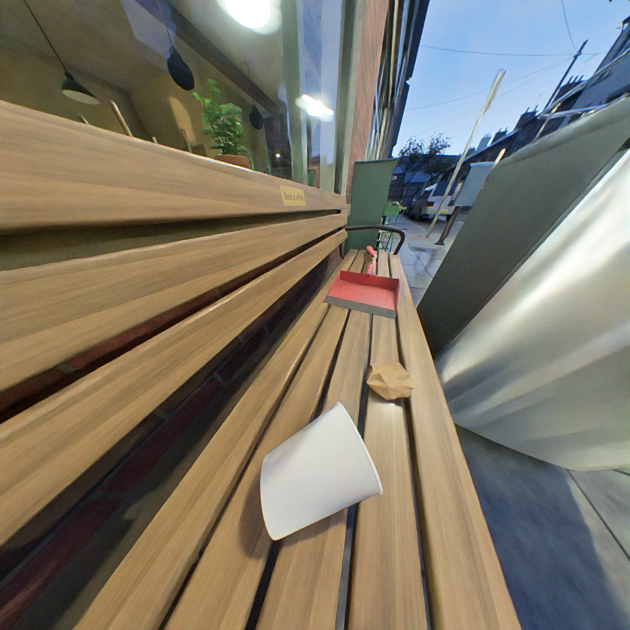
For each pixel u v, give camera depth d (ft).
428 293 2.531
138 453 0.874
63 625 0.737
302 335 1.228
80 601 0.777
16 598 0.593
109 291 0.434
